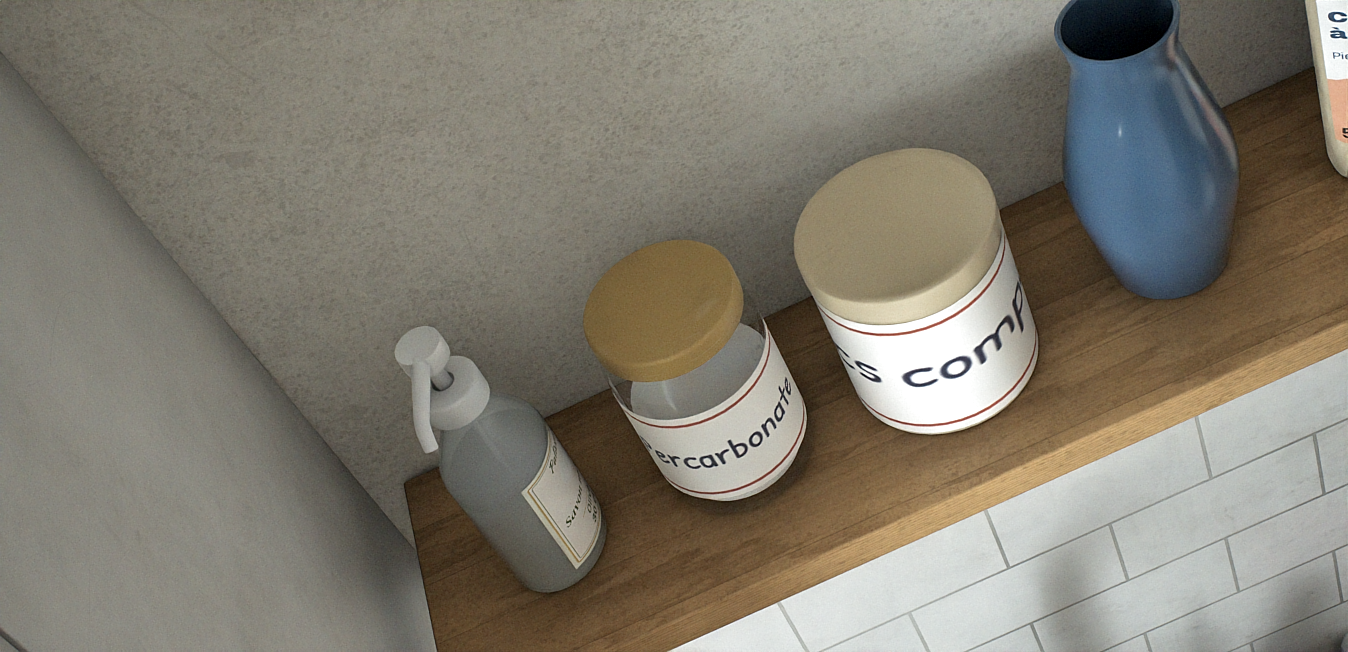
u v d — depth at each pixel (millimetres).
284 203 900
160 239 896
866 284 875
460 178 918
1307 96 1001
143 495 737
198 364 870
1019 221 1016
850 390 980
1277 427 1222
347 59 854
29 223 749
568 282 984
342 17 838
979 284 874
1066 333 954
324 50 848
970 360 901
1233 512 1276
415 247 940
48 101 829
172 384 825
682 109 924
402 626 1000
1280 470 1257
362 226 922
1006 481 915
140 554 709
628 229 969
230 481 841
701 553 945
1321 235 938
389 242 934
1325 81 908
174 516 758
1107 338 943
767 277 1019
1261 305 923
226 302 933
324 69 854
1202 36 981
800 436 944
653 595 939
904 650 1288
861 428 961
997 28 941
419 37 856
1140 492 1232
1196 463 1226
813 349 1008
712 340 865
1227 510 1273
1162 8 852
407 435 1031
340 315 958
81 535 666
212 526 795
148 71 831
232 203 892
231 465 852
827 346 1006
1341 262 923
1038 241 1001
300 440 971
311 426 1002
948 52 944
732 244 996
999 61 957
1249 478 1254
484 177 921
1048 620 1309
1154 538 1273
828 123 955
